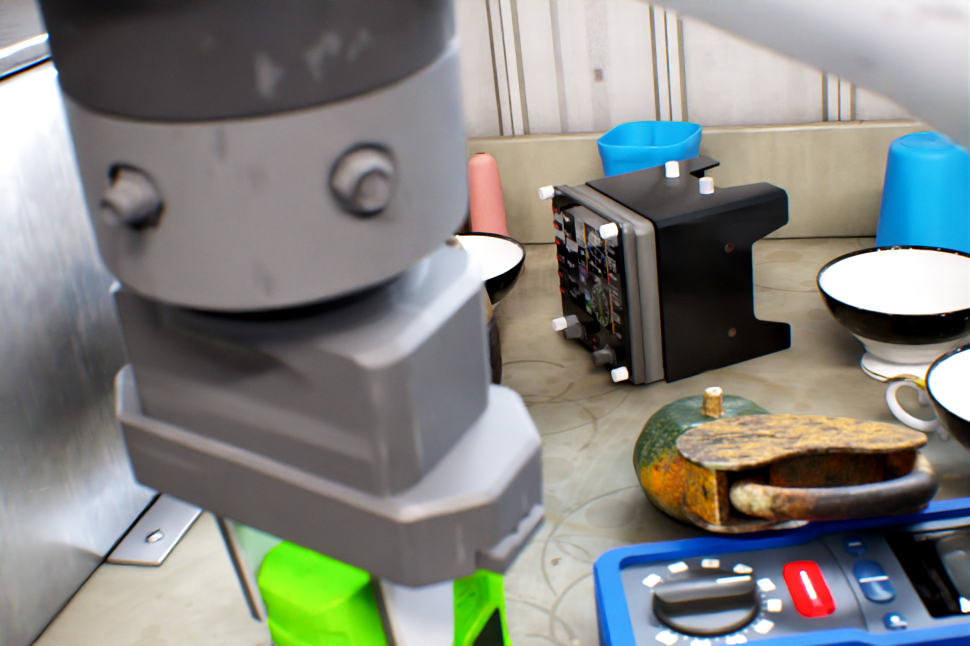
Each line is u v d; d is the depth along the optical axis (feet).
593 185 2.413
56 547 1.799
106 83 0.749
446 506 0.907
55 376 1.806
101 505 1.920
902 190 2.419
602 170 2.955
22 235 1.731
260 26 0.714
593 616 1.674
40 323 1.771
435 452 0.936
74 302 1.857
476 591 1.212
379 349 0.858
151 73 0.730
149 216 0.790
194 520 2.017
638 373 2.265
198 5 0.703
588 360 2.427
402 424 0.889
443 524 0.912
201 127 0.743
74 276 1.857
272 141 0.751
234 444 0.975
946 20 0.593
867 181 2.810
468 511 0.912
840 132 2.780
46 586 1.772
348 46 0.742
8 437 1.693
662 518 1.879
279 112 0.743
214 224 0.779
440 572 0.935
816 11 0.624
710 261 2.238
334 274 0.810
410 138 0.805
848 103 2.808
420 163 0.820
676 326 2.258
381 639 1.109
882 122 2.758
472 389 0.969
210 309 0.884
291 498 0.957
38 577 1.754
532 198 3.027
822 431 1.601
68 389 1.838
